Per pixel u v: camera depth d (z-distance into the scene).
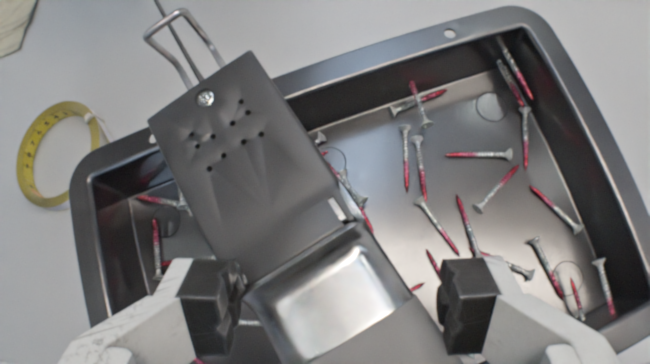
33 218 0.287
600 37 0.277
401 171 0.250
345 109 0.253
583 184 0.217
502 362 0.085
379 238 0.240
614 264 0.204
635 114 0.257
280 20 0.308
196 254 0.250
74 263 0.273
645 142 0.251
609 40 0.275
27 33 0.345
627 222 0.186
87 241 0.215
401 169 0.250
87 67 0.320
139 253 0.253
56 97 0.316
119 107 0.304
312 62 0.294
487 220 0.236
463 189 0.243
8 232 0.287
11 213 0.291
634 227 0.184
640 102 0.259
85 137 0.300
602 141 0.198
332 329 0.098
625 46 0.273
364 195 0.248
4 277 0.277
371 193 0.248
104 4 0.339
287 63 0.296
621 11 0.281
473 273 0.091
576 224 0.224
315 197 0.107
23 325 0.264
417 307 0.098
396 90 0.251
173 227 0.256
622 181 0.191
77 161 0.295
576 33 0.280
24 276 0.275
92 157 0.229
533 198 0.236
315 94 0.227
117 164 0.226
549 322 0.073
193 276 0.092
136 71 0.311
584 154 0.208
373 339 0.094
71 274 0.271
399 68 0.228
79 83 0.316
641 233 0.183
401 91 0.254
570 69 0.212
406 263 0.235
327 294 0.101
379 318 0.096
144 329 0.078
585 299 0.216
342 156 0.256
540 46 0.218
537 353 0.075
